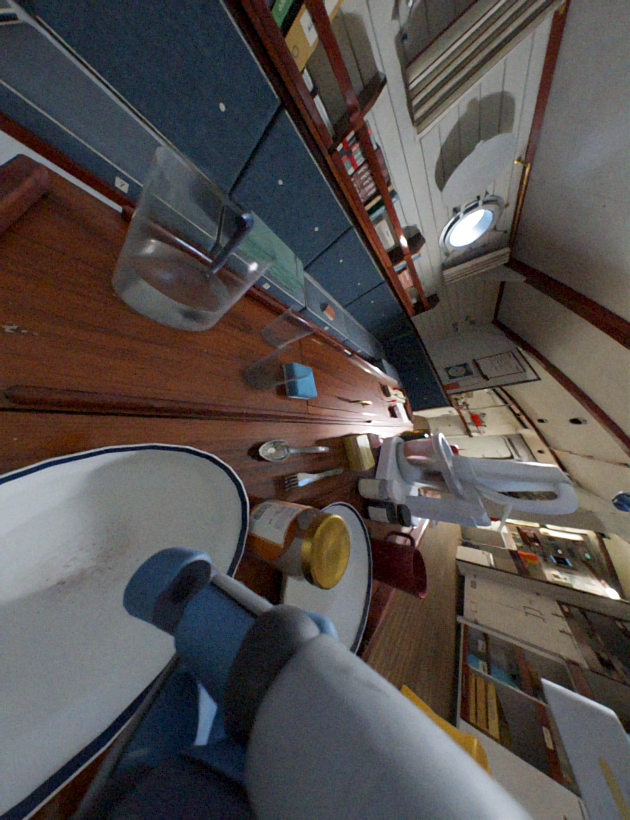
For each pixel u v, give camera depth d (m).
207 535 0.195
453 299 2.020
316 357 0.537
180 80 0.678
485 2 0.581
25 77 0.491
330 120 0.832
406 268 1.475
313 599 0.261
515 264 1.524
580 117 0.774
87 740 0.105
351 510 0.350
